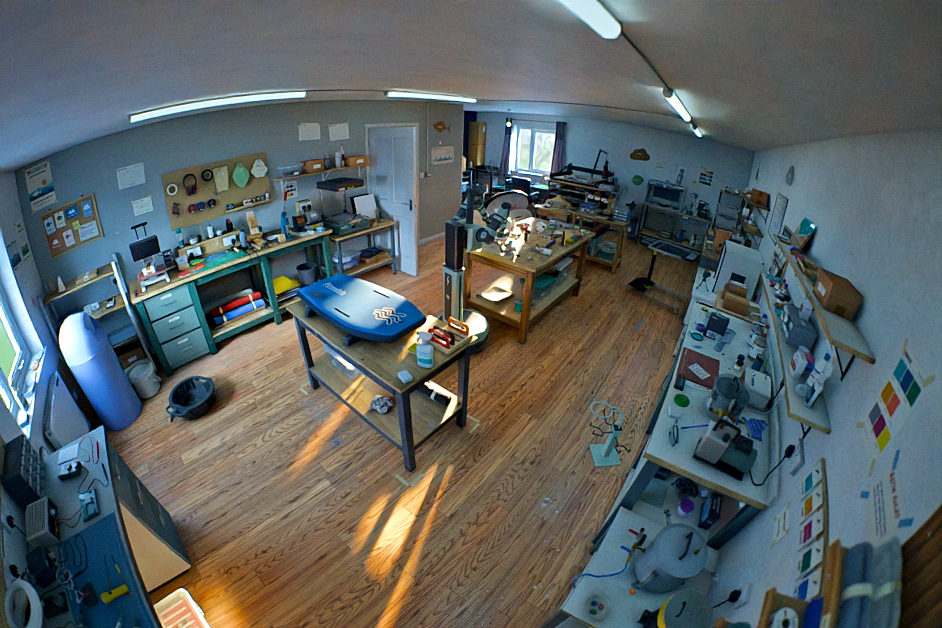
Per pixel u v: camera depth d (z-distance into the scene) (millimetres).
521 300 3573
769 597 402
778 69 634
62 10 181
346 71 1817
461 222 2963
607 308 4202
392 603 1399
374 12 795
